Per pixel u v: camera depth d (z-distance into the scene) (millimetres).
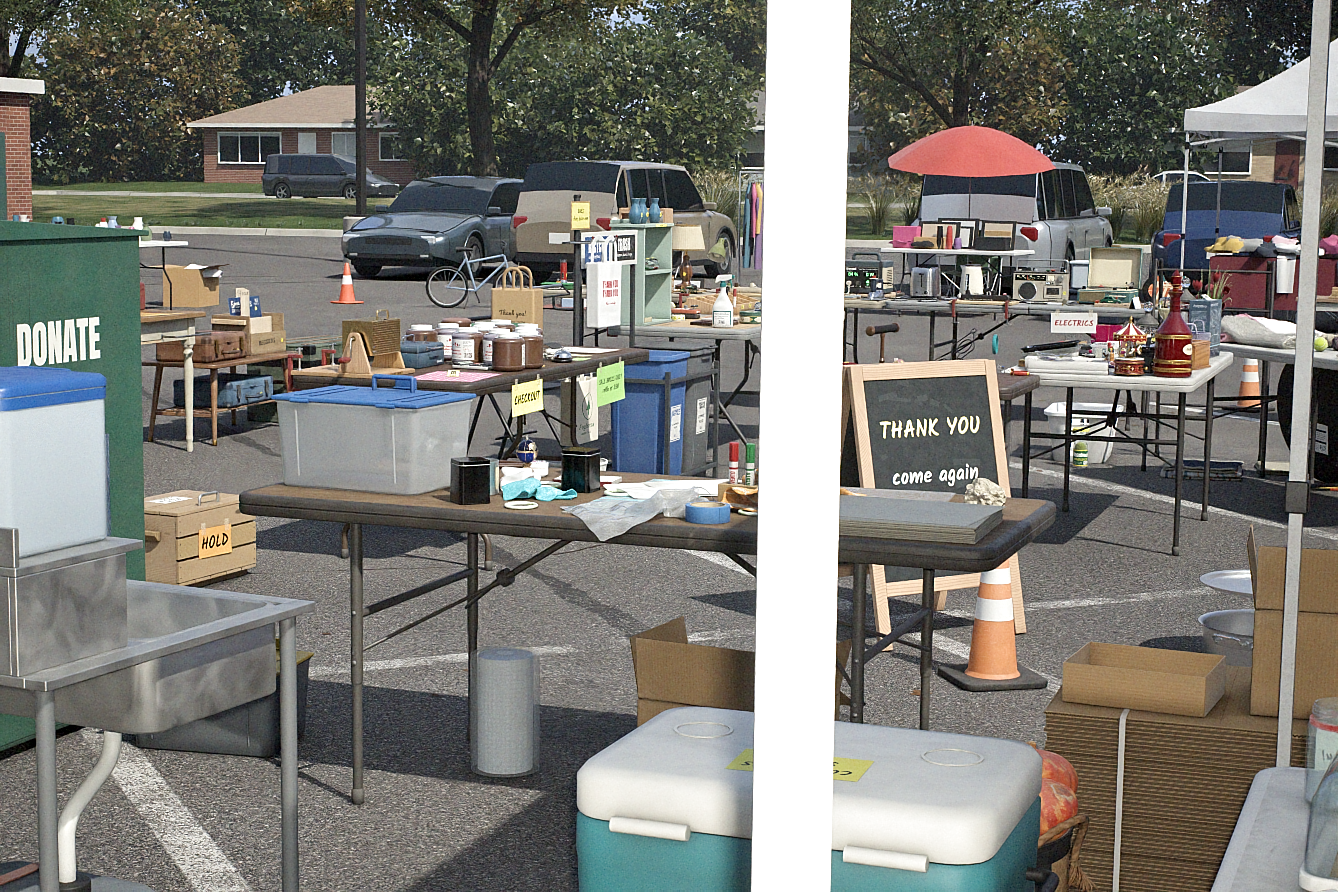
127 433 5780
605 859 2643
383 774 5316
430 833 4846
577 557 8366
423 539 8732
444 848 4740
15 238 5272
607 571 8078
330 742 5608
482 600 7499
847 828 2524
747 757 2705
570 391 9566
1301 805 2611
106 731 3126
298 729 5632
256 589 7645
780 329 923
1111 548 8727
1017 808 2622
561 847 4758
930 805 2511
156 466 10777
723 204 47347
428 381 7778
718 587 7792
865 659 4604
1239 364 17667
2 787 5163
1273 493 10334
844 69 921
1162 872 4374
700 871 2598
